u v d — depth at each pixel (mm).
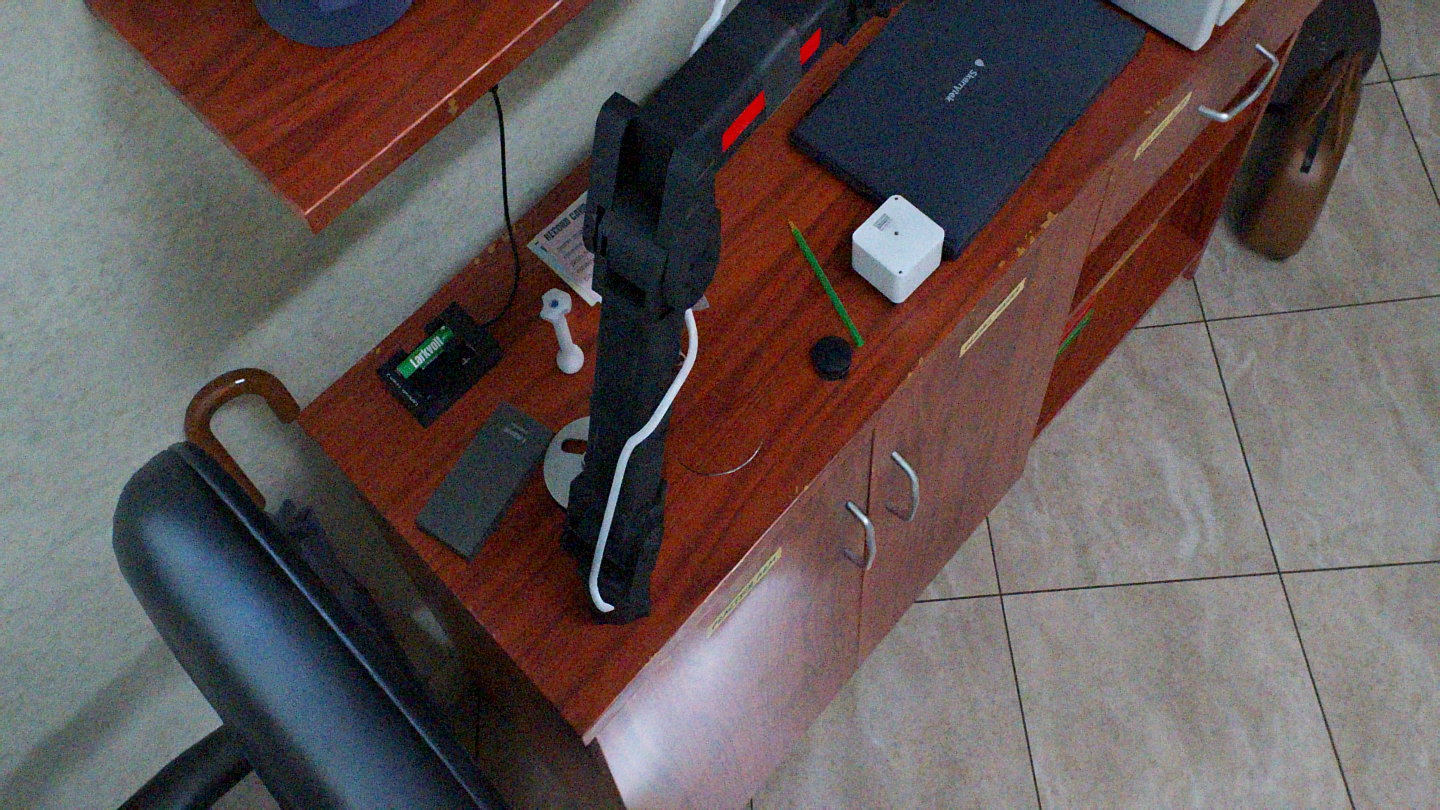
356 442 1253
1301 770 1779
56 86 925
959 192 1305
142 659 1335
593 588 1087
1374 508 1944
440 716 1640
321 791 667
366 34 857
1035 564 1939
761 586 1258
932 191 1309
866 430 1232
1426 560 1903
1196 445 2012
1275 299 2122
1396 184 2206
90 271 1027
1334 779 1771
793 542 1258
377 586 1590
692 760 1411
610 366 952
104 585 1234
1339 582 1896
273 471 1320
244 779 1609
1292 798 1763
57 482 1122
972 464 1648
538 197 1399
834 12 922
